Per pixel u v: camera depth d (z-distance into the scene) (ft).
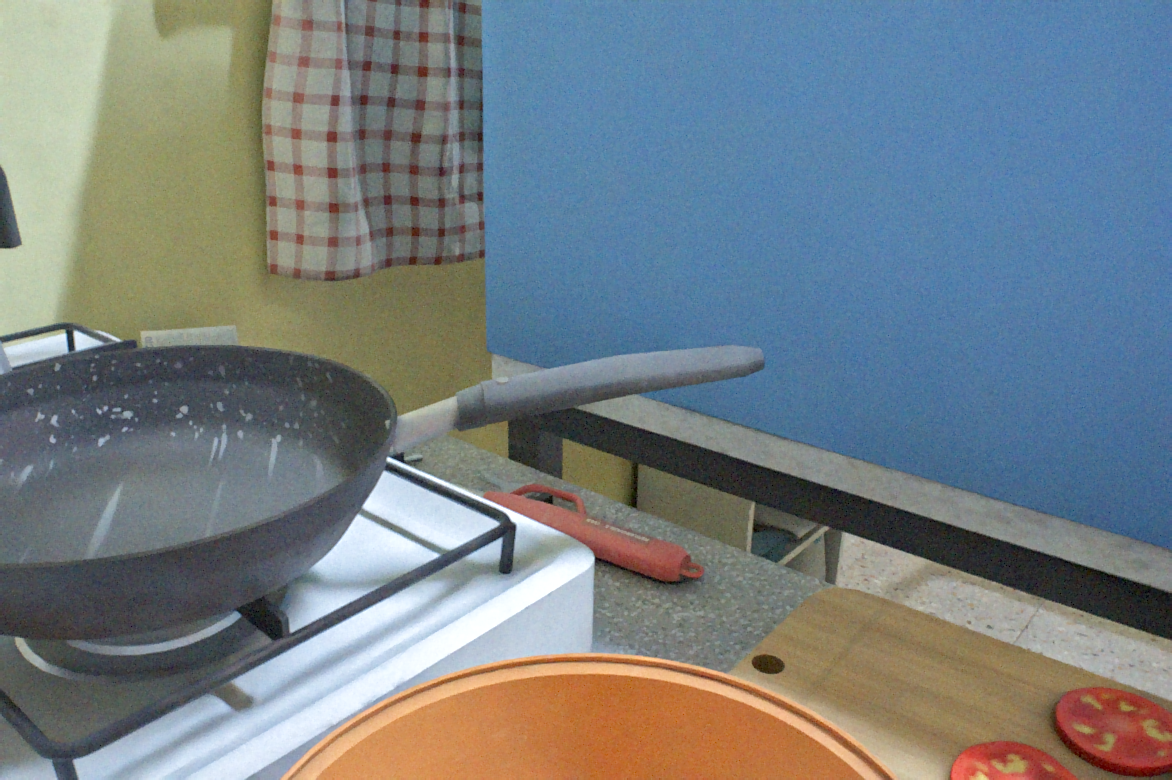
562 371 1.594
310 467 1.709
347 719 1.306
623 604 2.000
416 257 3.845
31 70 2.830
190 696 1.227
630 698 1.286
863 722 1.597
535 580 1.601
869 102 2.104
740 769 1.249
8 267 2.916
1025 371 2.057
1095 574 2.130
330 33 3.249
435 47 3.608
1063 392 2.020
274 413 1.816
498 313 2.944
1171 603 2.046
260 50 3.381
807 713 1.194
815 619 1.869
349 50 3.396
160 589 1.194
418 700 1.219
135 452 1.750
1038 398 2.055
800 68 2.177
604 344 2.730
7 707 1.183
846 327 2.279
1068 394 2.015
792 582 2.086
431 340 4.344
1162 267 1.845
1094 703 1.613
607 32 2.453
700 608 1.991
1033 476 2.105
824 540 6.602
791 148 2.242
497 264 2.893
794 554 6.035
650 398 2.685
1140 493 1.978
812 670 1.724
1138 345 1.908
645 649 1.861
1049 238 1.957
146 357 1.823
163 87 3.151
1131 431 1.958
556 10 2.527
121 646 1.437
